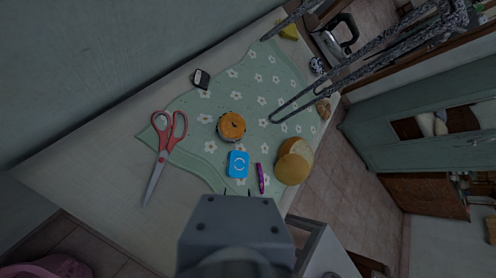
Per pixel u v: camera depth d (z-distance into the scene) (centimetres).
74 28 16.4
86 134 29.4
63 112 25.0
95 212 28.1
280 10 69.4
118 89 31.1
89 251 80.6
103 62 22.9
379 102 199.9
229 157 41.3
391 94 195.5
